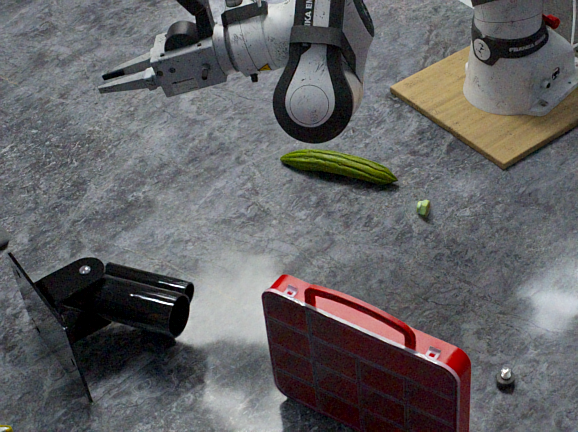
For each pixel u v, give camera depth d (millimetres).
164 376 1565
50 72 2095
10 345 1604
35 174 1881
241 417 1514
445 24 2189
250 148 1923
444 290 1682
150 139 1944
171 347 1604
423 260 1728
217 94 2034
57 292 1519
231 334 1622
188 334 1622
